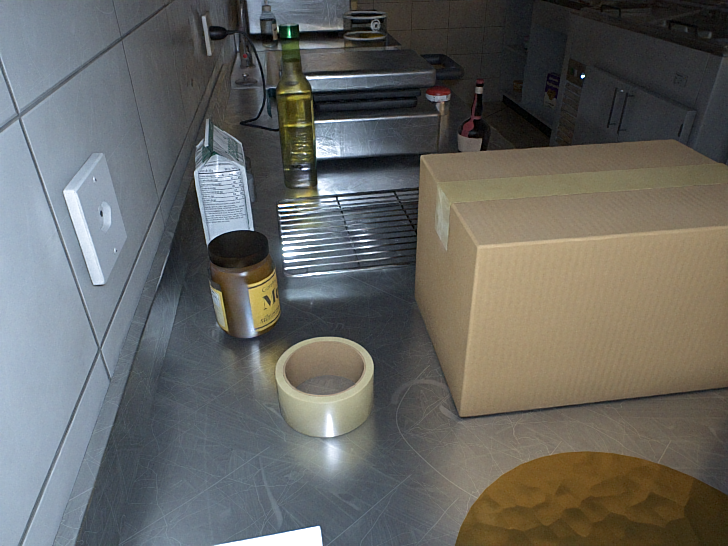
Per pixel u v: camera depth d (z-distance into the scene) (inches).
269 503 18.08
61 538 14.17
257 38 92.72
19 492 12.90
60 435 15.22
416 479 18.78
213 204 28.42
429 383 22.69
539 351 19.73
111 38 22.93
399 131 42.25
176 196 32.17
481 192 20.44
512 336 19.18
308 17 91.41
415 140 42.81
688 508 17.35
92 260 17.27
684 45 89.35
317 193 39.00
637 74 102.20
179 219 29.74
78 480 15.65
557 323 19.14
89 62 20.08
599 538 16.55
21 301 13.76
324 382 22.83
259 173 42.32
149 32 29.66
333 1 90.69
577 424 20.73
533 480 18.31
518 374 20.20
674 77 92.48
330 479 18.83
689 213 18.77
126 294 21.96
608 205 19.39
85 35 19.91
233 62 78.10
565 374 20.53
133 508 17.99
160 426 20.94
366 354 21.58
